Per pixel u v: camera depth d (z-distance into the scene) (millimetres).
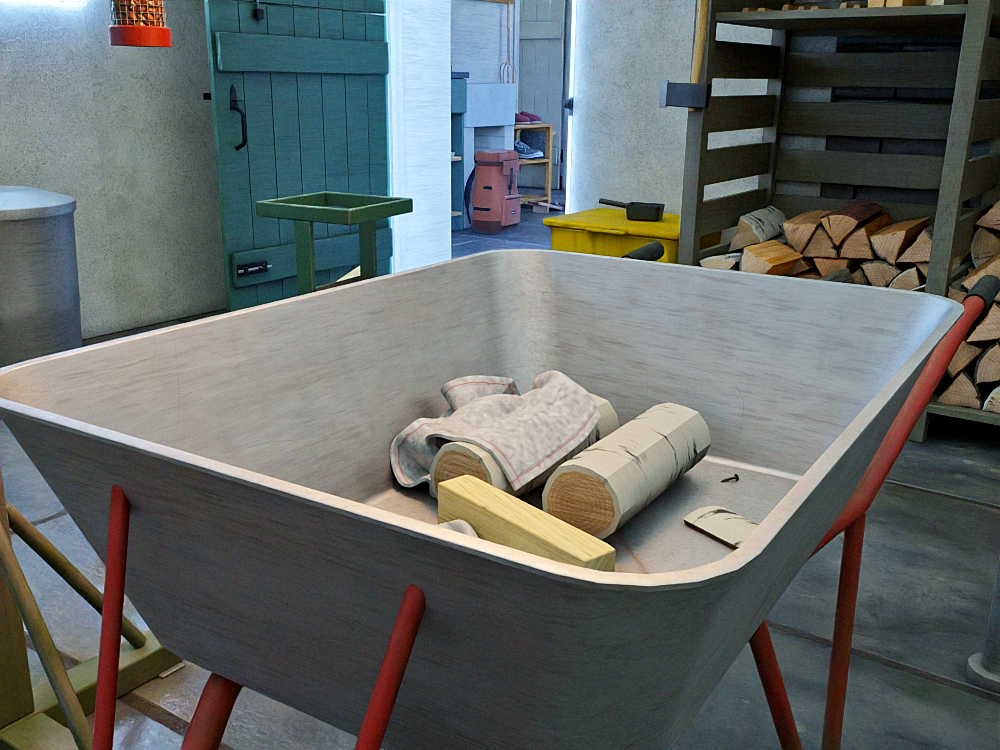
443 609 556
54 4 3020
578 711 553
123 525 688
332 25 3619
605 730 566
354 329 1119
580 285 1354
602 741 574
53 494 2088
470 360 1291
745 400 1228
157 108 3369
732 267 2686
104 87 3198
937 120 2796
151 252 3449
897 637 1597
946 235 2313
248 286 3511
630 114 3362
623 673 526
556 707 555
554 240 3181
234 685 805
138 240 3398
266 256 3526
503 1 6510
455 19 6177
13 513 1251
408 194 4206
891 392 764
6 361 2715
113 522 687
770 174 3077
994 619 1454
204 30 3467
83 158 3182
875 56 2850
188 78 3448
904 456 2367
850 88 2945
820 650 1556
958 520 2026
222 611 710
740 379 1233
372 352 1138
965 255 2683
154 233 3445
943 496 2147
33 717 1300
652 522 1063
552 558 853
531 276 1383
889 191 2949
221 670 769
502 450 1037
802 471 1187
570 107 3473
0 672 1260
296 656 687
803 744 1336
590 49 3392
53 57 3045
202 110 3518
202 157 3553
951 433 2527
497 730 598
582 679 532
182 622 758
